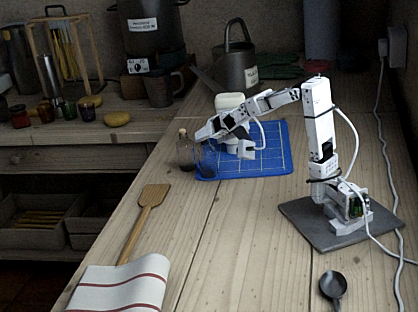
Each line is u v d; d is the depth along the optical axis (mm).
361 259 883
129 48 1837
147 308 784
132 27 1779
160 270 850
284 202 1066
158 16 1757
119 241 1011
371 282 832
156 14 1752
